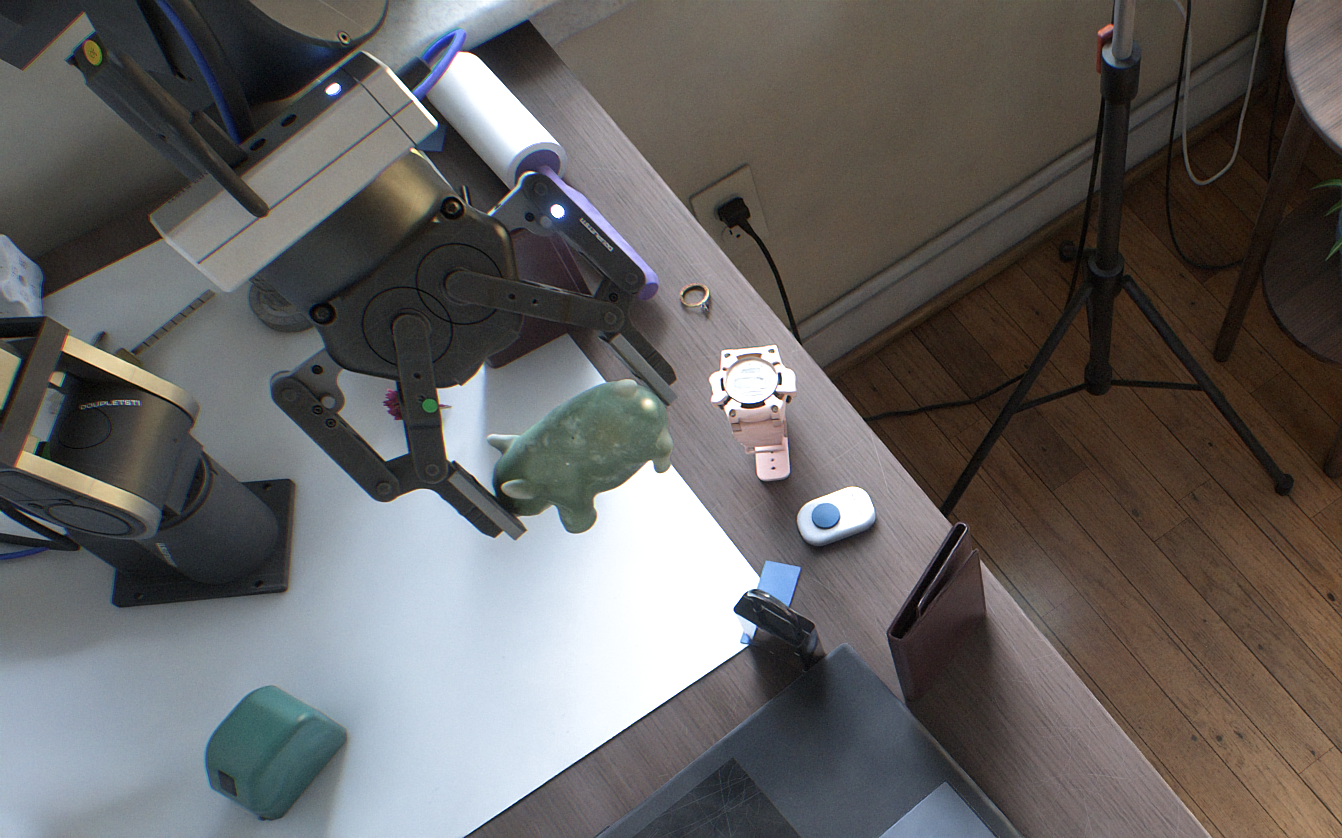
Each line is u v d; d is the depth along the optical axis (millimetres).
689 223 1097
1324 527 1824
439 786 937
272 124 516
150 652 969
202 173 553
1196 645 1765
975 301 1943
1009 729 954
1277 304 1704
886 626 980
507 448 647
